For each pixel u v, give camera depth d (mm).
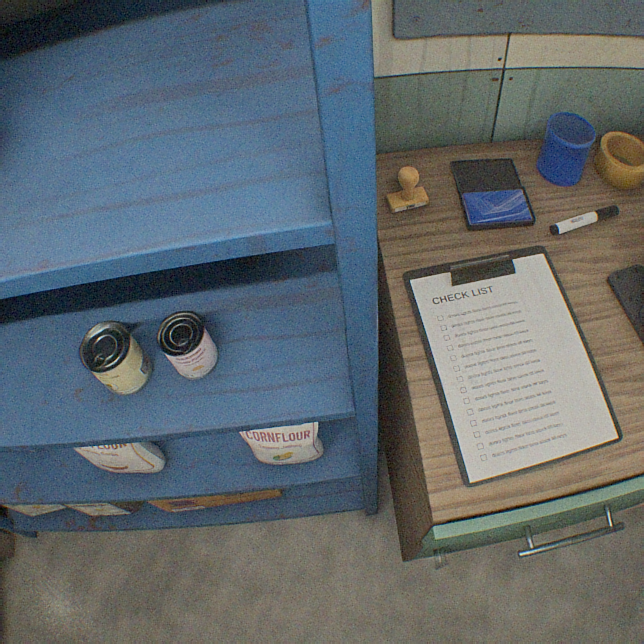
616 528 675
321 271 791
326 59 250
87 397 716
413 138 898
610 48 744
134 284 805
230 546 1415
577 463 633
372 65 256
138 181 398
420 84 798
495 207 823
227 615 1317
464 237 815
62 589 1356
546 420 661
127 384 691
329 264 796
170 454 1048
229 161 399
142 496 1007
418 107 839
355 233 373
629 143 851
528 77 797
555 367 696
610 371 689
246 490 1008
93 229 378
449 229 825
